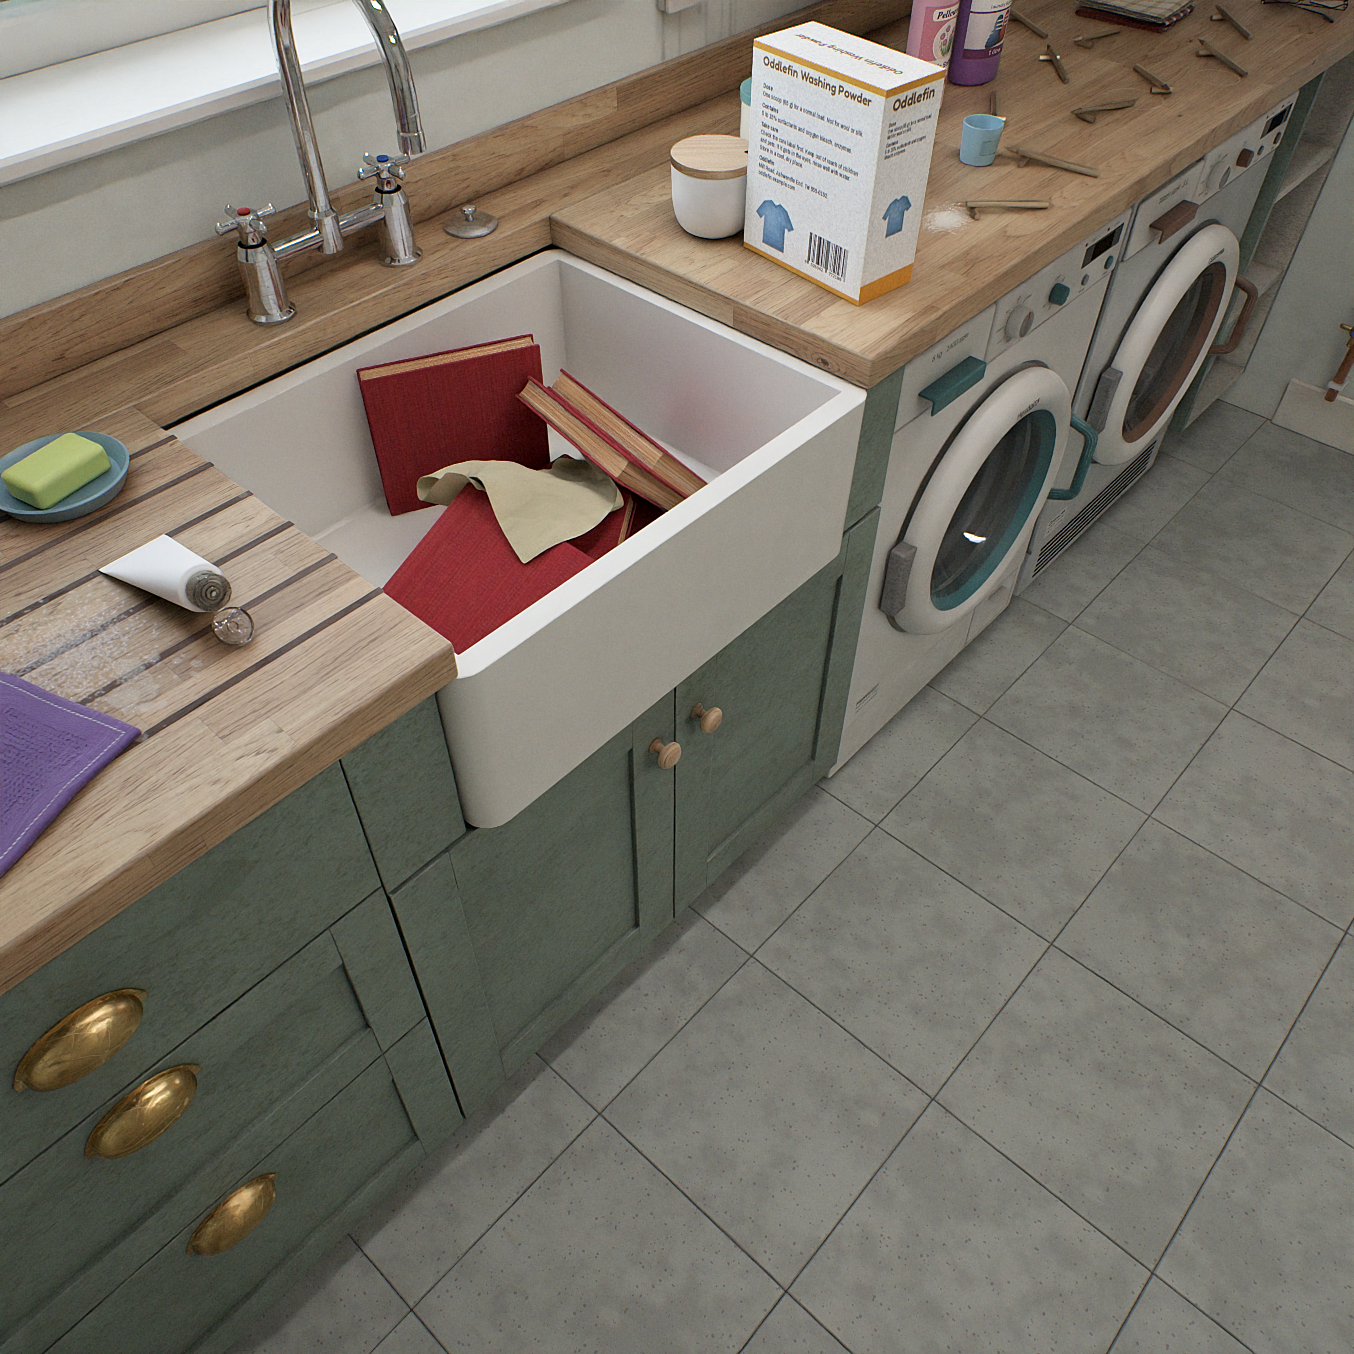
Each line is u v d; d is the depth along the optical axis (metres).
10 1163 0.848
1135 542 2.390
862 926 1.757
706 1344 1.363
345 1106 1.190
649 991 1.681
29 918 0.728
